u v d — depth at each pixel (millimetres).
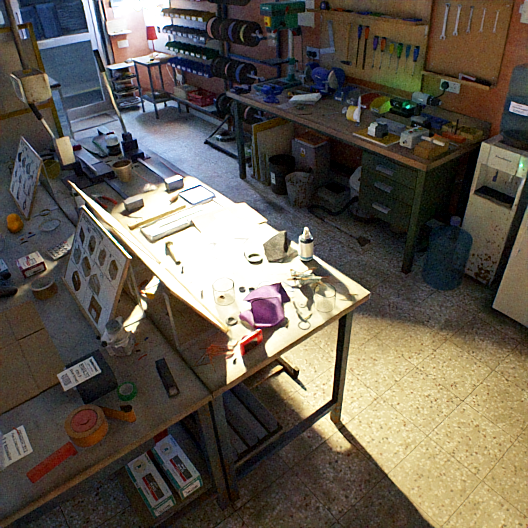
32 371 1372
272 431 1873
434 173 2705
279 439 1863
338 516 1760
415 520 1729
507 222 2556
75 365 1302
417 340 2519
